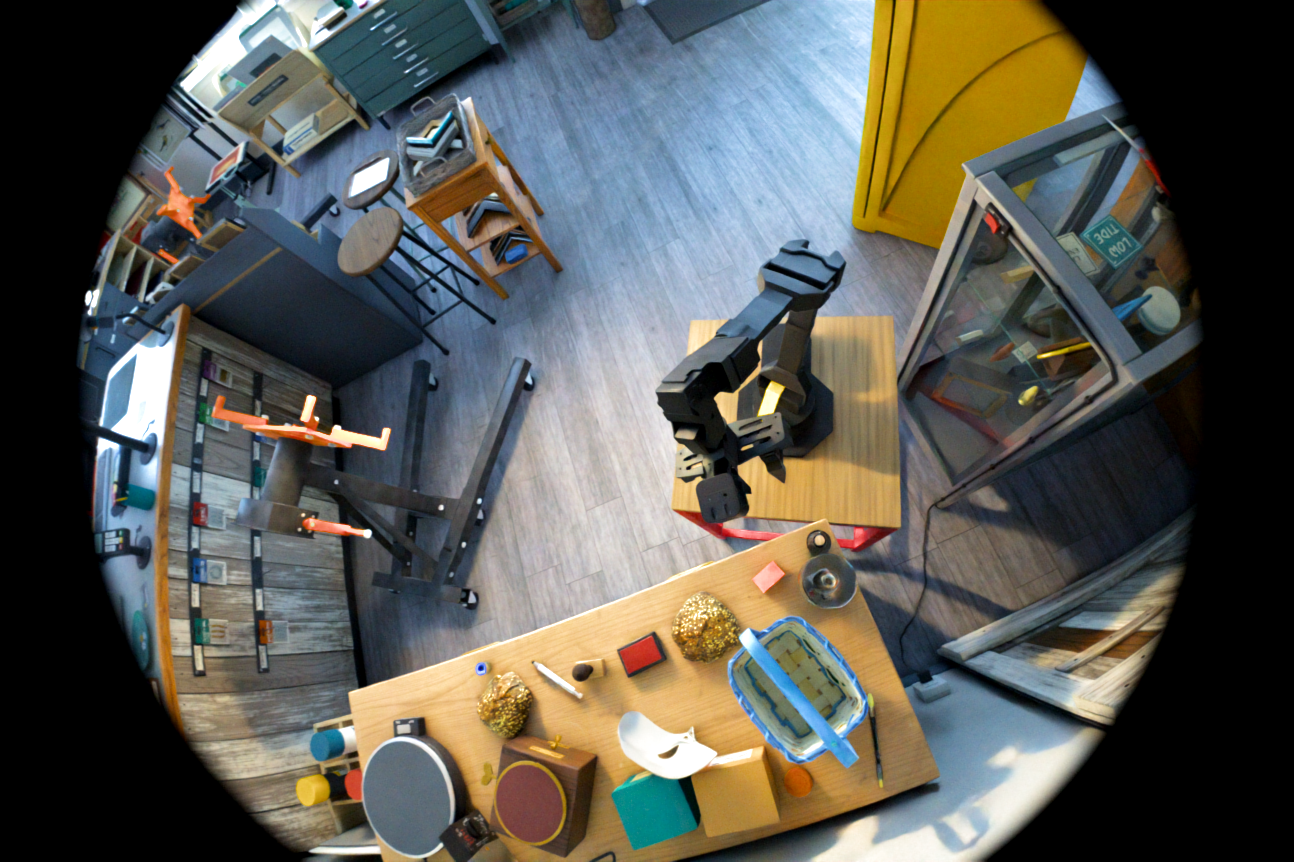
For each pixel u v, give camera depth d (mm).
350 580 2108
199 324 1793
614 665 882
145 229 2295
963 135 1380
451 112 1830
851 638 787
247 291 1834
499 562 1951
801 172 2165
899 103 1375
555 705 886
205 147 3346
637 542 1818
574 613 1795
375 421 2402
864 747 725
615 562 1816
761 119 2341
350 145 3442
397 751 886
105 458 1545
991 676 974
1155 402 1430
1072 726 635
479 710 895
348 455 2382
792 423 983
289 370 2200
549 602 1837
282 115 3520
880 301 1857
